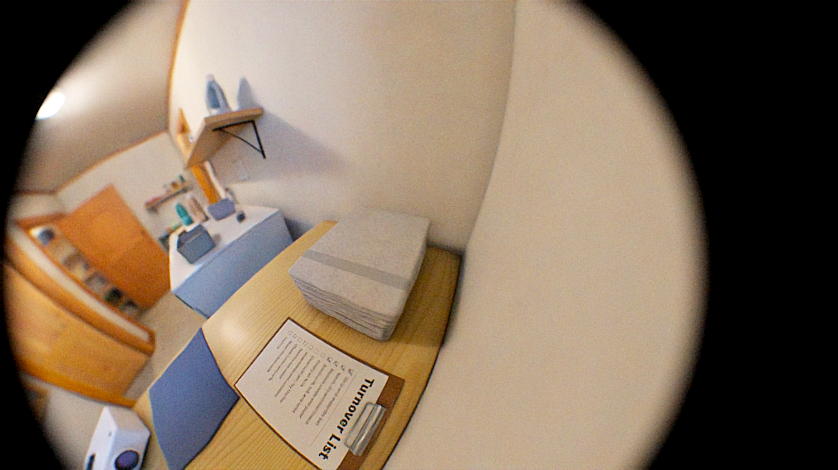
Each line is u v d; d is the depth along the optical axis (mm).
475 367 122
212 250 581
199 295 533
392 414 222
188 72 361
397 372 277
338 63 246
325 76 287
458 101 213
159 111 714
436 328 329
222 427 194
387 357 301
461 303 292
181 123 818
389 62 208
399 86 247
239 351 326
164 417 172
